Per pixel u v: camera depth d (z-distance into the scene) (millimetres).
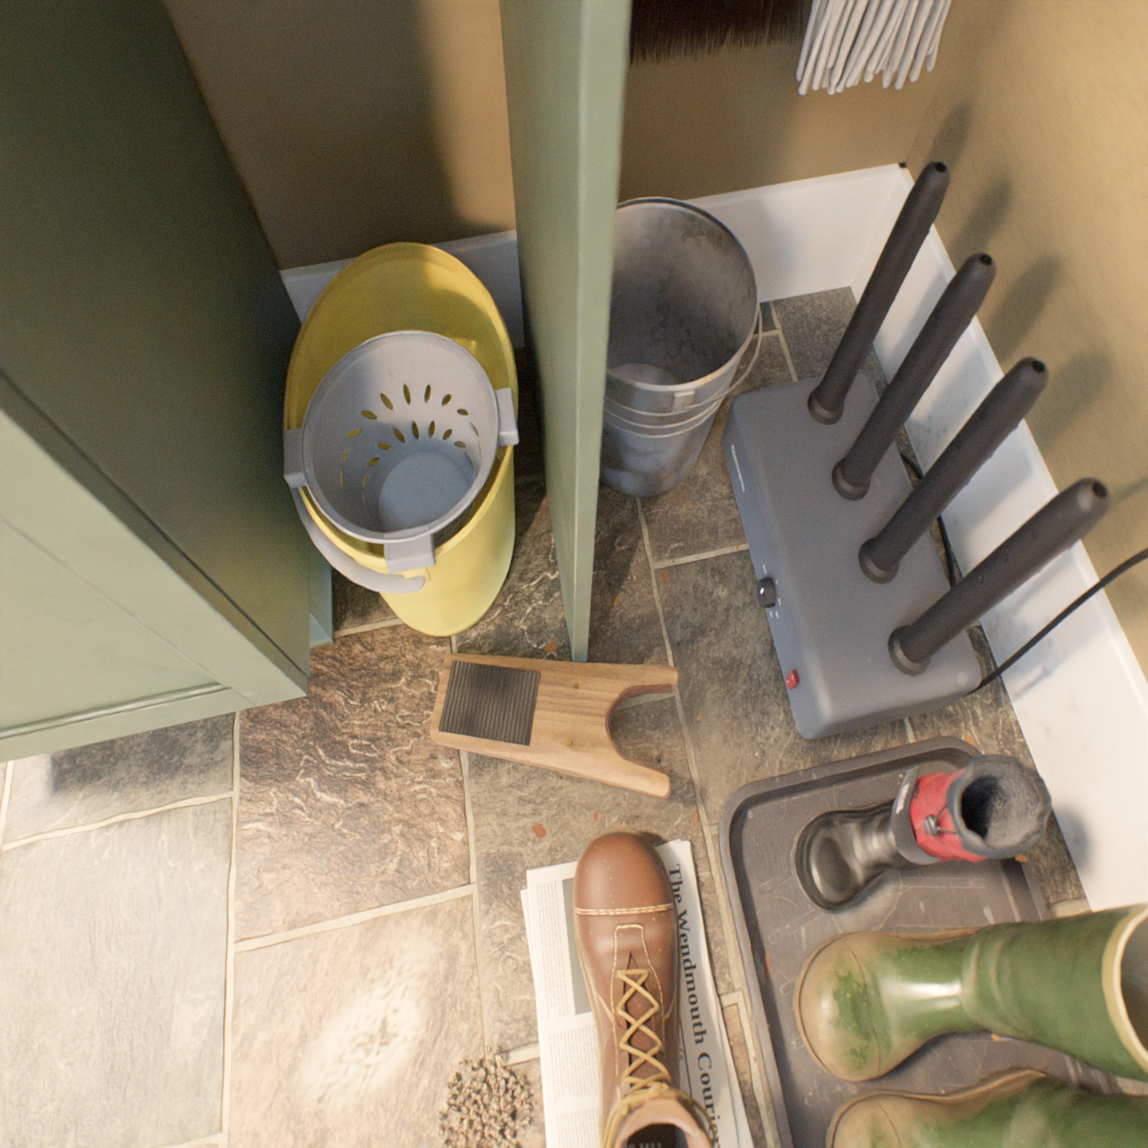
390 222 902
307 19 696
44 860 834
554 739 829
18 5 425
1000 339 854
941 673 794
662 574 966
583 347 421
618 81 293
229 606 620
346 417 766
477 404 757
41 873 829
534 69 460
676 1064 669
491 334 833
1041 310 785
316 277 926
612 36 277
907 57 763
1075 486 525
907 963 714
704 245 899
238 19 684
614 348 1059
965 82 857
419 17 716
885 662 799
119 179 520
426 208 896
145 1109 741
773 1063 722
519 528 996
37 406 397
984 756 653
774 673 914
